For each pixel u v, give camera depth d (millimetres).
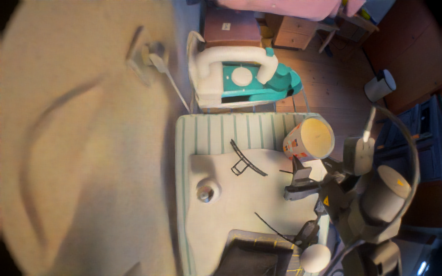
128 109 190
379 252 63
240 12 762
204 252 288
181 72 470
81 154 102
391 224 55
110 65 139
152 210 240
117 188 154
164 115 333
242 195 318
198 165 334
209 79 314
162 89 318
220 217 308
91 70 109
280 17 1025
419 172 391
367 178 1096
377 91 1095
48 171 60
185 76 525
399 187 73
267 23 1389
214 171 330
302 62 1383
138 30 181
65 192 74
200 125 354
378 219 82
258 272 239
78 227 77
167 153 346
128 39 166
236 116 357
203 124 354
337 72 1364
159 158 298
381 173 98
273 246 285
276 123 352
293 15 283
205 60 260
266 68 285
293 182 213
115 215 139
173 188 368
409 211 613
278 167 328
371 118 121
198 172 330
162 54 216
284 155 333
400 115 782
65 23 53
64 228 60
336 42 1485
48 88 58
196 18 694
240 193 319
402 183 77
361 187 1081
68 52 71
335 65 1387
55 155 69
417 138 416
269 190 319
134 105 206
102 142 135
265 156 334
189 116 360
